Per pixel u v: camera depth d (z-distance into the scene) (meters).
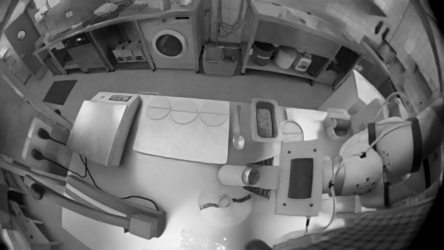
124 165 0.448
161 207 0.379
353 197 0.322
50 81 2.051
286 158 0.223
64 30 1.152
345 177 0.129
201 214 0.366
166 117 0.533
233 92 1.735
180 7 1.194
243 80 1.839
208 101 0.570
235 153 0.479
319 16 1.349
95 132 0.413
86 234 0.268
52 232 0.563
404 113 0.174
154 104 0.561
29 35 1.291
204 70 1.823
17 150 0.158
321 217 0.316
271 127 0.488
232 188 0.411
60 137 0.391
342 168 0.140
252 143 0.496
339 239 0.115
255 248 0.251
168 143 0.480
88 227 0.290
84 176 0.395
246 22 1.716
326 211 0.325
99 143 0.392
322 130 0.510
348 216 0.236
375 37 1.092
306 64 1.609
